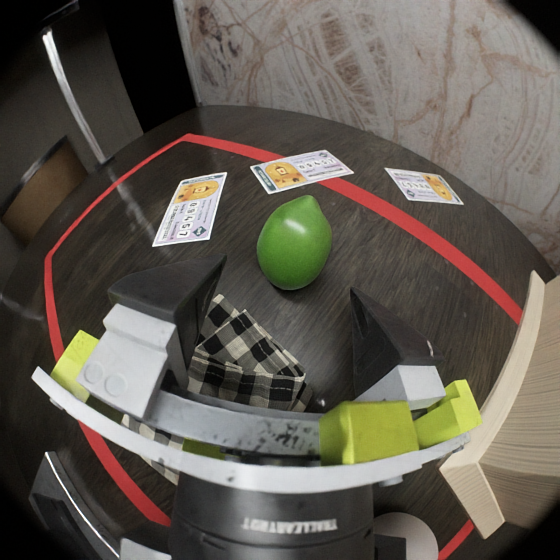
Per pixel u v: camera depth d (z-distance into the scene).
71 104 0.143
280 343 0.128
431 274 0.147
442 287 0.140
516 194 0.153
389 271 0.150
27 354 0.106
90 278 0.159
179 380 0.058
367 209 0.183
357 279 0.148
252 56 0.254
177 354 0.054
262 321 0.135
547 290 0.101
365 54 0.162
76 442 0.074
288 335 0.130
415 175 0.218
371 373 0.071
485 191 0.200
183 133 0.323
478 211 0.190
